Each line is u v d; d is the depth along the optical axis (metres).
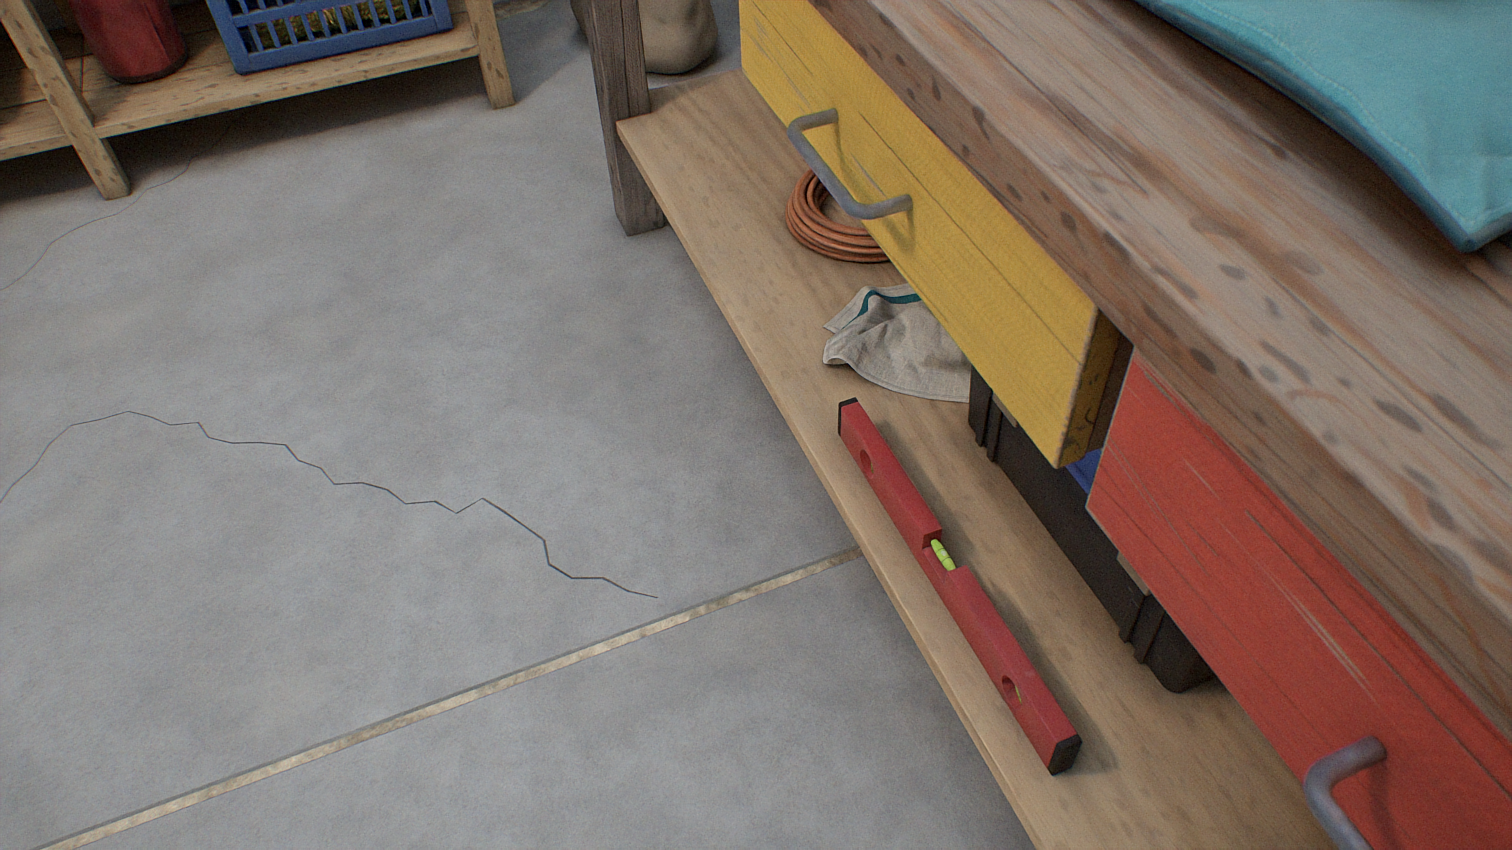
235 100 1.937
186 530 1.453
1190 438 0.485
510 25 2.378
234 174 2.015
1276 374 0.421
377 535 1.440
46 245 1.882
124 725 1.261
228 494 1.494
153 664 1.315
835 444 1.233
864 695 1.266
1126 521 0.557
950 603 1.067
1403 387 0.415
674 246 1.840
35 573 1.411
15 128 1.880
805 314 1.383
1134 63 0.580
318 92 2.206
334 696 1.281
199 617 1.359
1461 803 0.398
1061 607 1.080
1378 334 0.435
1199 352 0.449
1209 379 0.449
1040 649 1.049
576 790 1.196
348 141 2.081
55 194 1.985
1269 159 0.518
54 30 2.118
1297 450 0.412
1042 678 1.028
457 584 1.384
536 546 1.422
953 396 1.277
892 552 1.130
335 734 1.248
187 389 1.634
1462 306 0.445
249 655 1.321
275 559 1.417
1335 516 0.404
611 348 1.674
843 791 1.188
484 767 1.216
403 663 1.308
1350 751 0.427
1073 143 0.531
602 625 1.338
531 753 1.226
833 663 1.295
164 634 1.344
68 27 2.092
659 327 1.704
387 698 1.277
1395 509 0.377
